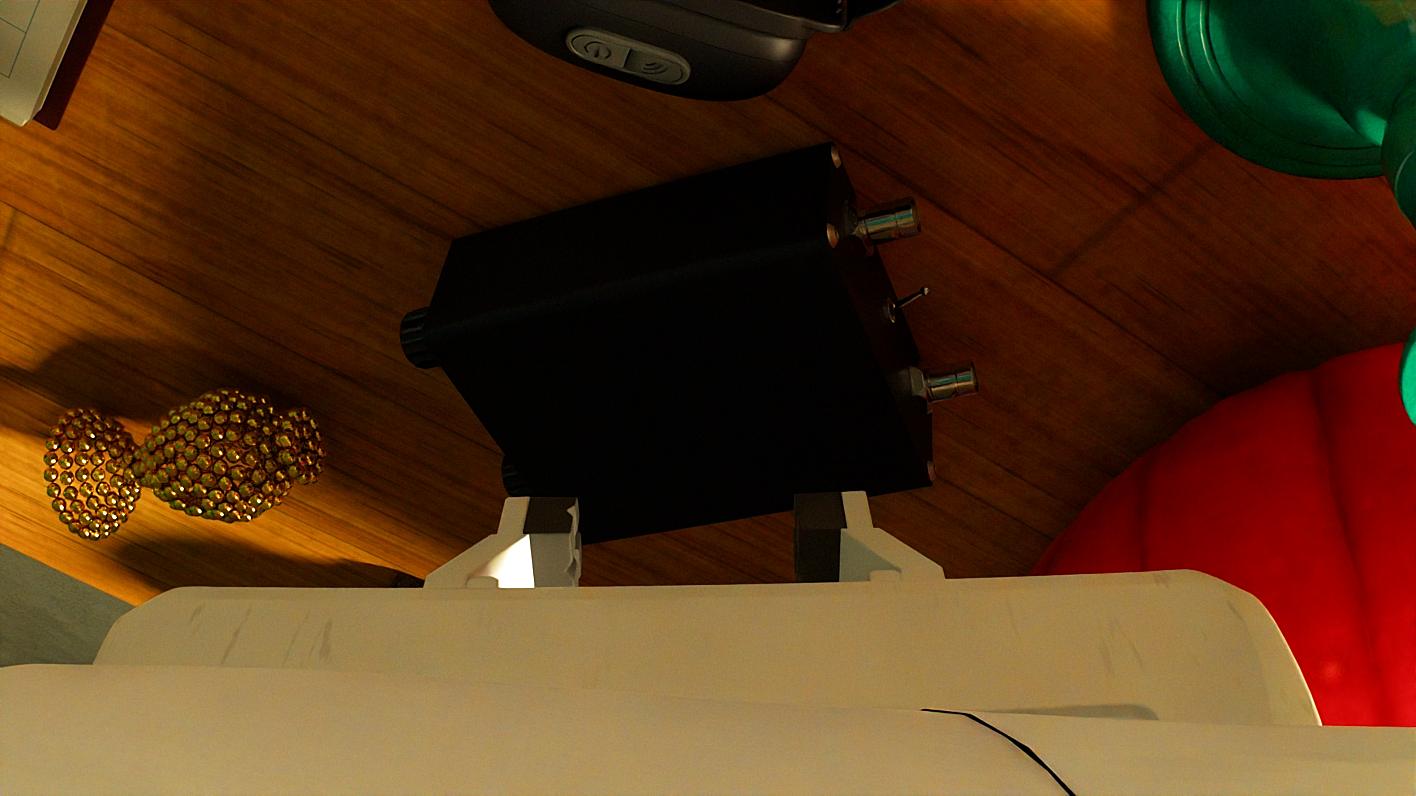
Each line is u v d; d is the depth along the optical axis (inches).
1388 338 14.26
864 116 12.87
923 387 14.11
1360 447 11.33
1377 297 13.85
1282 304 14.06
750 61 10.96
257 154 13.78
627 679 8.36
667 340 12.96
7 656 99.25
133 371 16.47
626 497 14.74
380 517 18.19
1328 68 10.39
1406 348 8.12
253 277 15.10
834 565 10.73
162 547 19.29
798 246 12.04
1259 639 8.32
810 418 13.58
